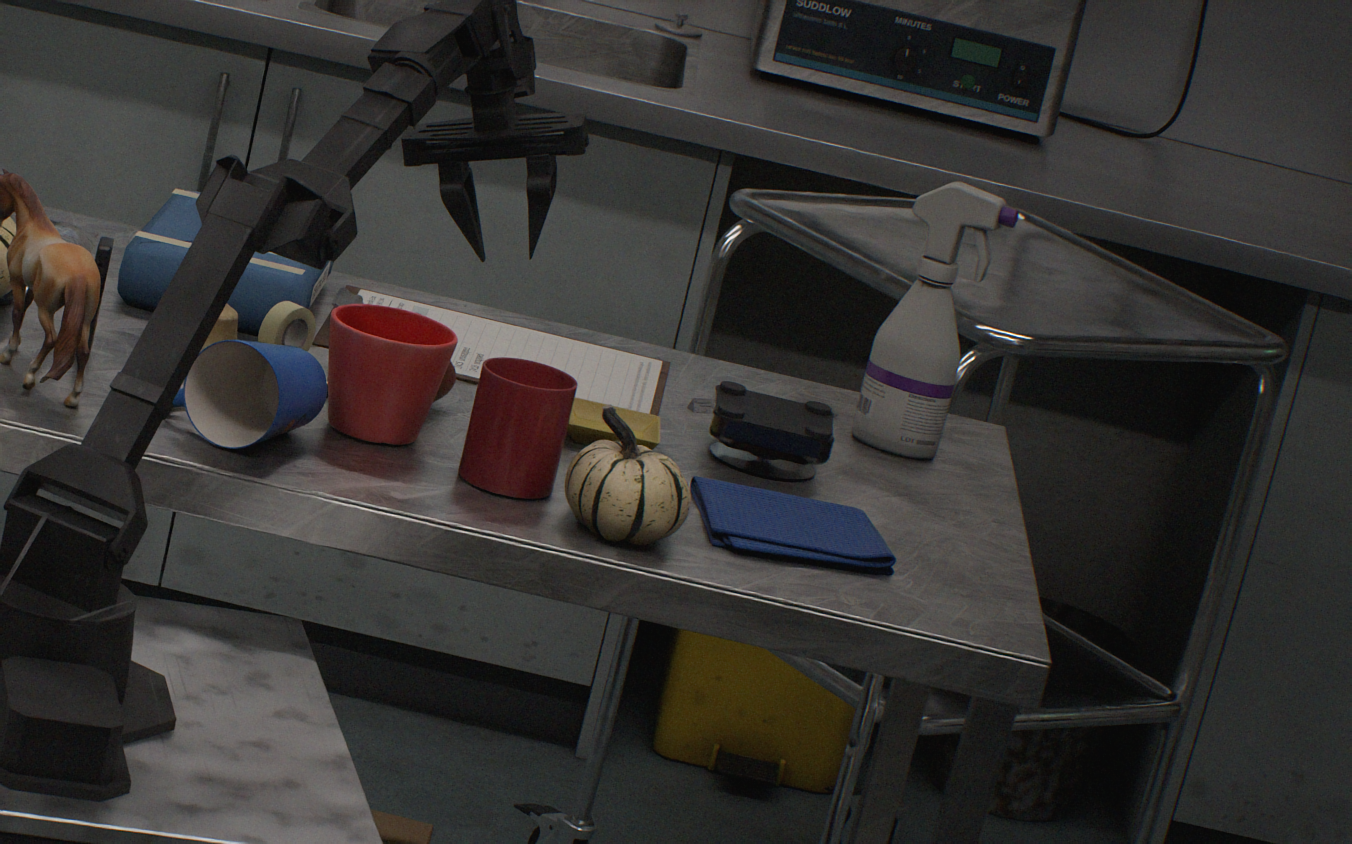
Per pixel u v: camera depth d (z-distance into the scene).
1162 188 5.131
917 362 3.608
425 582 5.238
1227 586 5.083
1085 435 5.639
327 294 3.782
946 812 3.236
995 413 4.843
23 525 2.937
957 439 3.736
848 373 5.663
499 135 3.218
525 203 5.073
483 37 3.182
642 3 5.540
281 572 5.262
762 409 3.515
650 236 5.062
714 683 5.288
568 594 3.195
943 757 5.411
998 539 3.449
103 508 2.928
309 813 2.851
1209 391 5.547
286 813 2.842
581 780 4.739
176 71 5.089
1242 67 5.441
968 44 5.187
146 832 2.764
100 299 3.410
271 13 5.023
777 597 3.173
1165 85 5.464
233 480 3.208
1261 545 5.061
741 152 4.969
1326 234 5.076
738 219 5.623
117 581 2.934
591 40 5.442
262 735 2.977
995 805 5.363
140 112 5.111
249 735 2.972
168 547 5.401
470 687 5.324
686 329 5.090
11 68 5.118
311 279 3.636
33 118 5.133
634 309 5.093
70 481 2.935
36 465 2.952
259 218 2.980
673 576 3.178
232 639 3.160
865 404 3.648
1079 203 4.925
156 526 5.268
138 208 5.148
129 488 2.917
